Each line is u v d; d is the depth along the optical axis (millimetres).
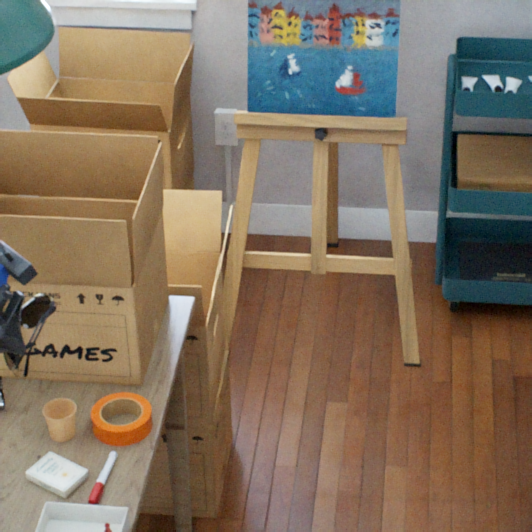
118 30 4059
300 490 3468
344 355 3930
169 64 4063
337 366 3888
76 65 4105
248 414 3718
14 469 2454
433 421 3682
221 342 3373
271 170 4350
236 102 4226
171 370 2686
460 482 3484
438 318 4072
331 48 3544
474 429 3653
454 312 4096
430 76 4102
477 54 3938
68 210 2790
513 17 3966
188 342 3090
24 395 2628
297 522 3374
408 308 3819
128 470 2447
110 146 2703
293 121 3581
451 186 3961
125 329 2570
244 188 3740
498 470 3518
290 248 4401
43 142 2716
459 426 3664
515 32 3992
